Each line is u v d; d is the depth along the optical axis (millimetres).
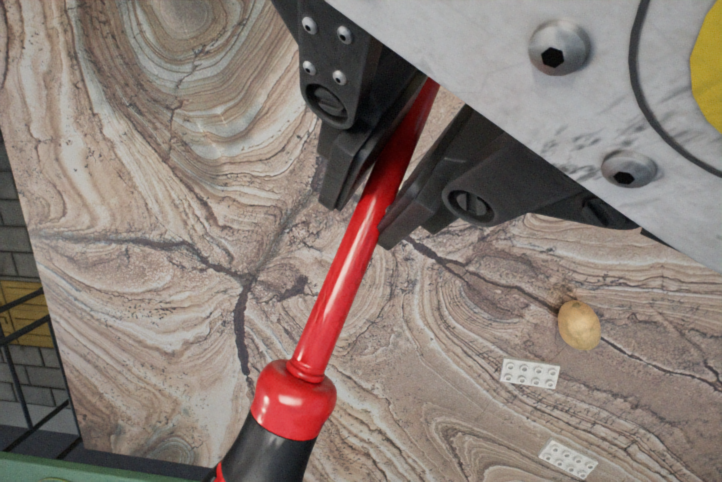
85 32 446
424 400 514
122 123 470
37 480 723
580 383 471
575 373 469
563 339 432
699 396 452
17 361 1693
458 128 86
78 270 544
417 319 482
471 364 488
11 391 1756
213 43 426
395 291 476
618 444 487
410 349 496
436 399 511
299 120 435
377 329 495
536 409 491
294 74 422
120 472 695
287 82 426
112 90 461
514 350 473
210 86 440
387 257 465
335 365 521
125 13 432
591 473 505
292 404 97
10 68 473
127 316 554
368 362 511
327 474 578
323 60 62
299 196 461
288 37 412
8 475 733
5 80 479
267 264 494
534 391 484
